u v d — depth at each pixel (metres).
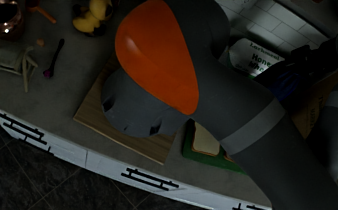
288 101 0.889
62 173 1.478
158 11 0.412
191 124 0.850
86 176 1.523
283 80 0.695
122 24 0.429
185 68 0.401
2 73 0.707
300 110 0.950
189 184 0.785
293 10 0.569
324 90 0.852
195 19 0.416
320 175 0.360
